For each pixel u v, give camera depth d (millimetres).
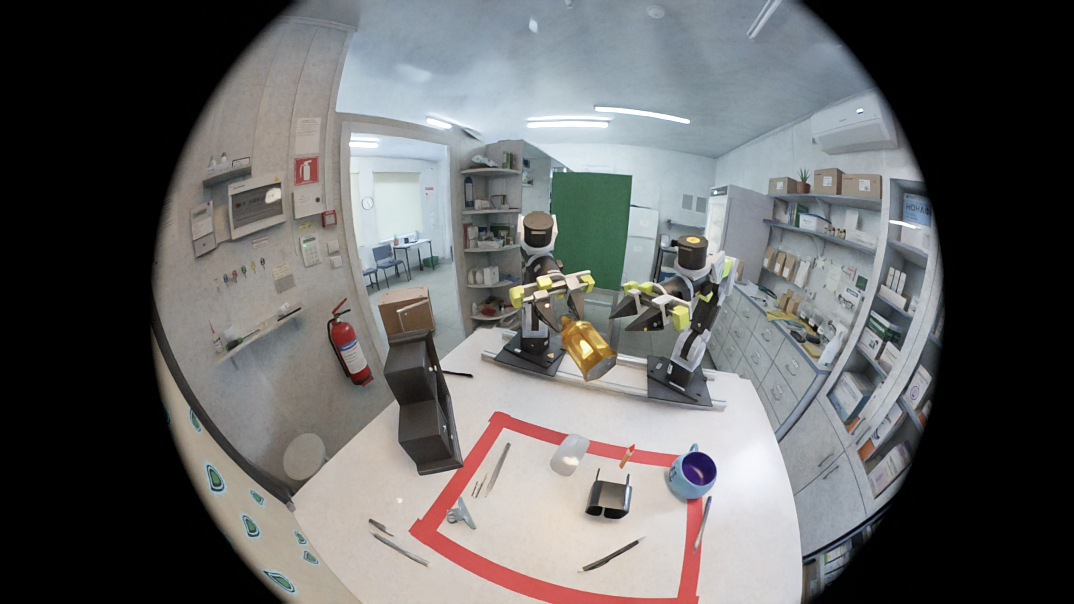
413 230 4792
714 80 923
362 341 1164
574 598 158
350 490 266
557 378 663
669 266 4169
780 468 283
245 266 397
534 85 1609
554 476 393
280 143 378
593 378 336
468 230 1968
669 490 336
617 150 3604
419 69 1029
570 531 282
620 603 138
